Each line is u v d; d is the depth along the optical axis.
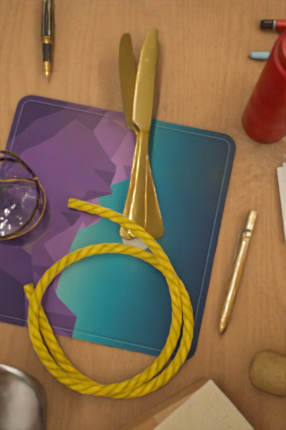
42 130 0.627
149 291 0.595
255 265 0.601
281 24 0.634
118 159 0.620
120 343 0.586
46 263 0.601
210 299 0.596
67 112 0.630
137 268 0.599
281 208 0.612
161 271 0.593
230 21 0.649
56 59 0.643
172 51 0.644
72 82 0.639
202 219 0.608
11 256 0.603
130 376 0.583
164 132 0.625
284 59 0.457
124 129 0.626
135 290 0.596
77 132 0.626
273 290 0.597
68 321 0.591
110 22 0.651
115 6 0.654
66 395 0.580
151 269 0.599
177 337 0.579
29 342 0.590
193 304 0.592
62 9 0.654
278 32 0.646
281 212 0.611
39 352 0.572
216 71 0.639
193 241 0.604
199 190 0.613
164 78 0.638
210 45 0.645
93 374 0.584
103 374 0.584
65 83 0.638
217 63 0.641
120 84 0.616
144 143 0.601
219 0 0.654
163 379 0.572
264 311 0.593
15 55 0.645
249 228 0.597
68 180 0.617
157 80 0.638
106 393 0.562
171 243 0.604
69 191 0.614
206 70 0.639
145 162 0.599
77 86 0.638
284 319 0.591
